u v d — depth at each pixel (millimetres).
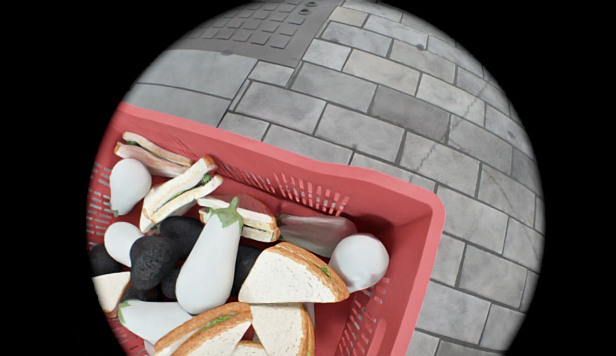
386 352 189
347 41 508
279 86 479
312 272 251
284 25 522
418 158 445
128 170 302
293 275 259
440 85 485
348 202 295
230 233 272
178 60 497
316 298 246
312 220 342
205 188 310
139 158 343
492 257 407
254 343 275
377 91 477
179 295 245
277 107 464
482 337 380
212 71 485
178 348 207
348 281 264
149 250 266
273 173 297
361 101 471
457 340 380
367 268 244
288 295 259
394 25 527
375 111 465
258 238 320
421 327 384
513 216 427
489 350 374
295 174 266
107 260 342
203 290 243
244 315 250
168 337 214
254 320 258
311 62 494
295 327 247
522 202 430
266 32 516
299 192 337
